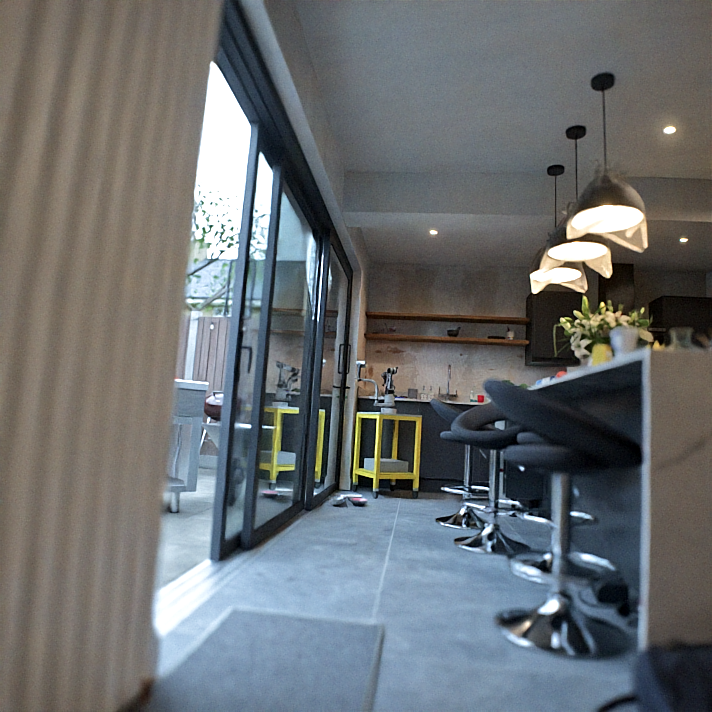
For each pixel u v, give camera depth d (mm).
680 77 2541
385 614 1782
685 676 1129
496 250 5358
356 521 3428
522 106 2909
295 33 2290
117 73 849
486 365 5733
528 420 1664
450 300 5877
